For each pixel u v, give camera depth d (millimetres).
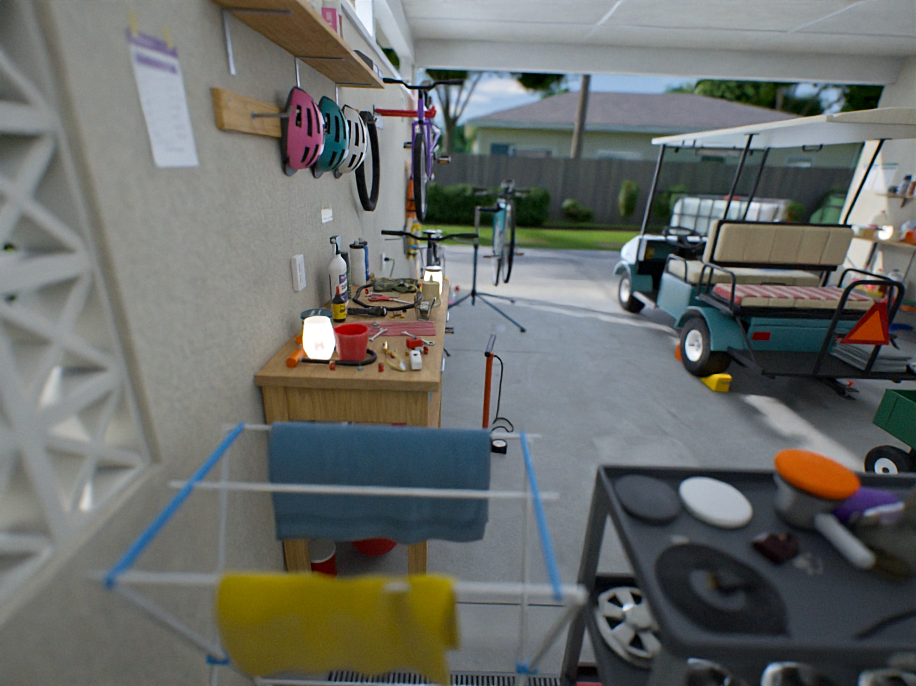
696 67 4975
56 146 652
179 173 893
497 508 2056
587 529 1064
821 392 3290
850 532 884
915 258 4733
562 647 1467
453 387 3166
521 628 957
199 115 954
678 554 810
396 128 3750
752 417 2913
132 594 665
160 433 862
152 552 851
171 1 851
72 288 693
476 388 3163
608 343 4082
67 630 666
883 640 678
